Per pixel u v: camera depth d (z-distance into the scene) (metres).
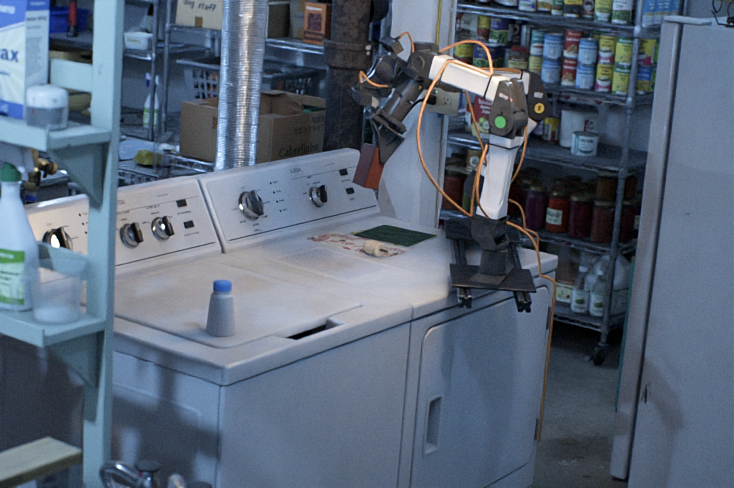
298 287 3.441
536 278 3.870
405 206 4.447
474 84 3.447
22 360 3.230
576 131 6.063
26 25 2.244
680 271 4.355
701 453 4.406
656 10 5.810
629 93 5.749
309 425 3.153
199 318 3.154
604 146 6.277
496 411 3.829
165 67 7.153
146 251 3.502
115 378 3.064
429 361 3.501
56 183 4.952
